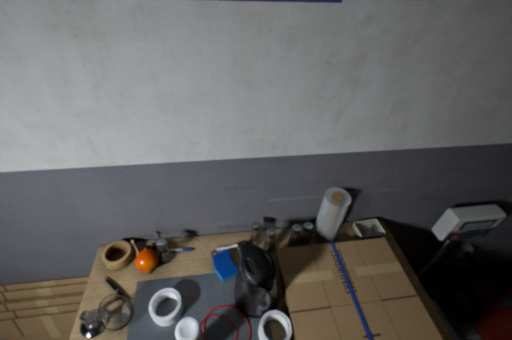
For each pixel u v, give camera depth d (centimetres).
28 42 56.9
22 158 75.5
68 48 58.7
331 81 72.7
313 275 93.6
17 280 115.2
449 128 90.3
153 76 65.3
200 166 86.5
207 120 75.5
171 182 89.4
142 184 88.2
